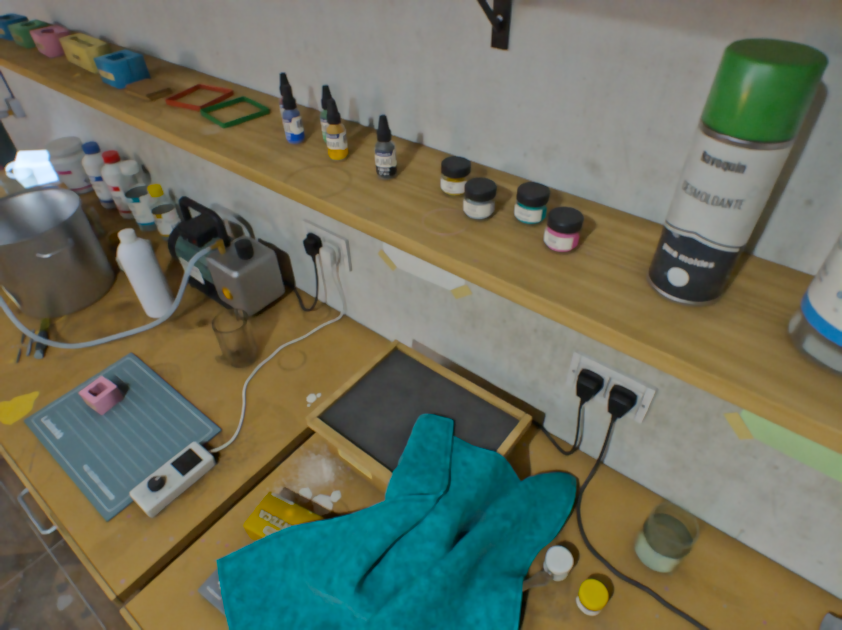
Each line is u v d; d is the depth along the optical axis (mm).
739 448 667
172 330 1098
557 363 795
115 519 795
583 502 799
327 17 709
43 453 884
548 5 521
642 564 730
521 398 898
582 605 676
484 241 549
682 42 465
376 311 1042
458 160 605
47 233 1023
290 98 691
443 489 689
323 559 678
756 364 417
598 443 835
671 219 444
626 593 703
